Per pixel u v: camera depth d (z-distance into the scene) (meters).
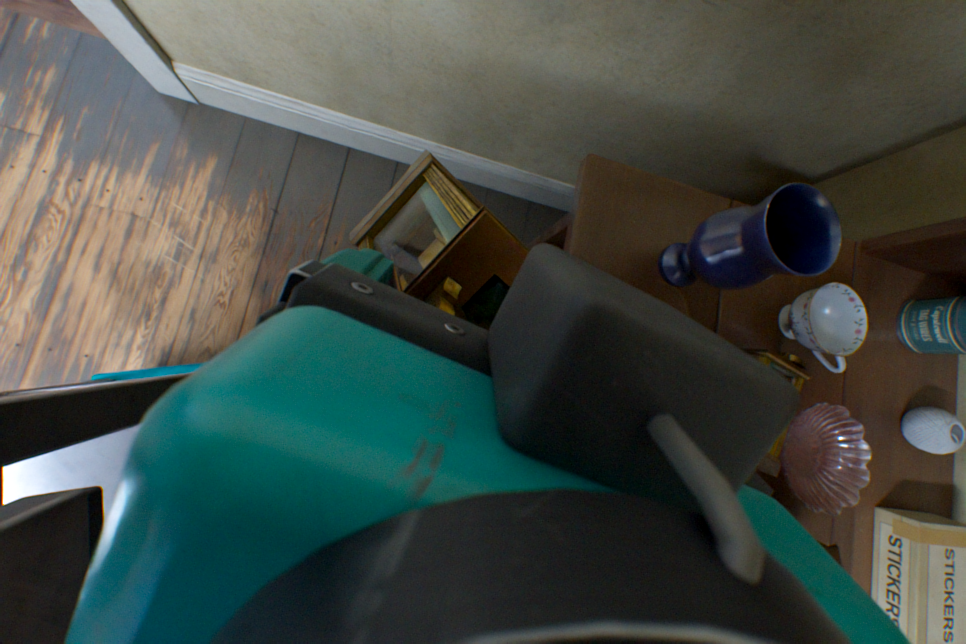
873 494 0.556
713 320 0.525
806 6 0.541
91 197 1.032
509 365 0.056
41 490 0.437
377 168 1.201
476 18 0.669
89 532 0.225
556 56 0.714
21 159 1.006
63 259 1.006
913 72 0.604
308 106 1.031
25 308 0.979
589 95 0.793
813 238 0.383
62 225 1.012
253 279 1.098
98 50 1.066
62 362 0.986
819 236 0.379
